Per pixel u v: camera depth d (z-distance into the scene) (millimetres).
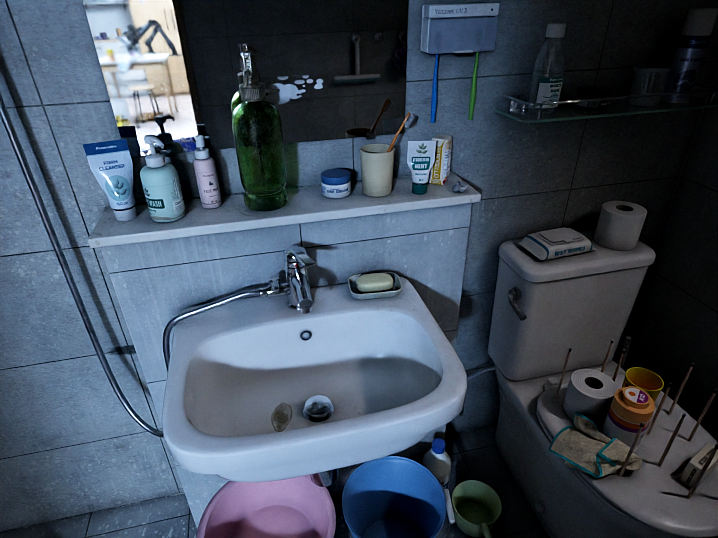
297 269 938
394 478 1350
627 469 1049
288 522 1212
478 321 1433
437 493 1244
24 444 1270
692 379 1382
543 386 1334
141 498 1480
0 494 1339
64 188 968
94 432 1305
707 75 1185
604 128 1193
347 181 1010
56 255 979
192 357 872
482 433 1683
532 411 1257
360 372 1006
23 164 881
